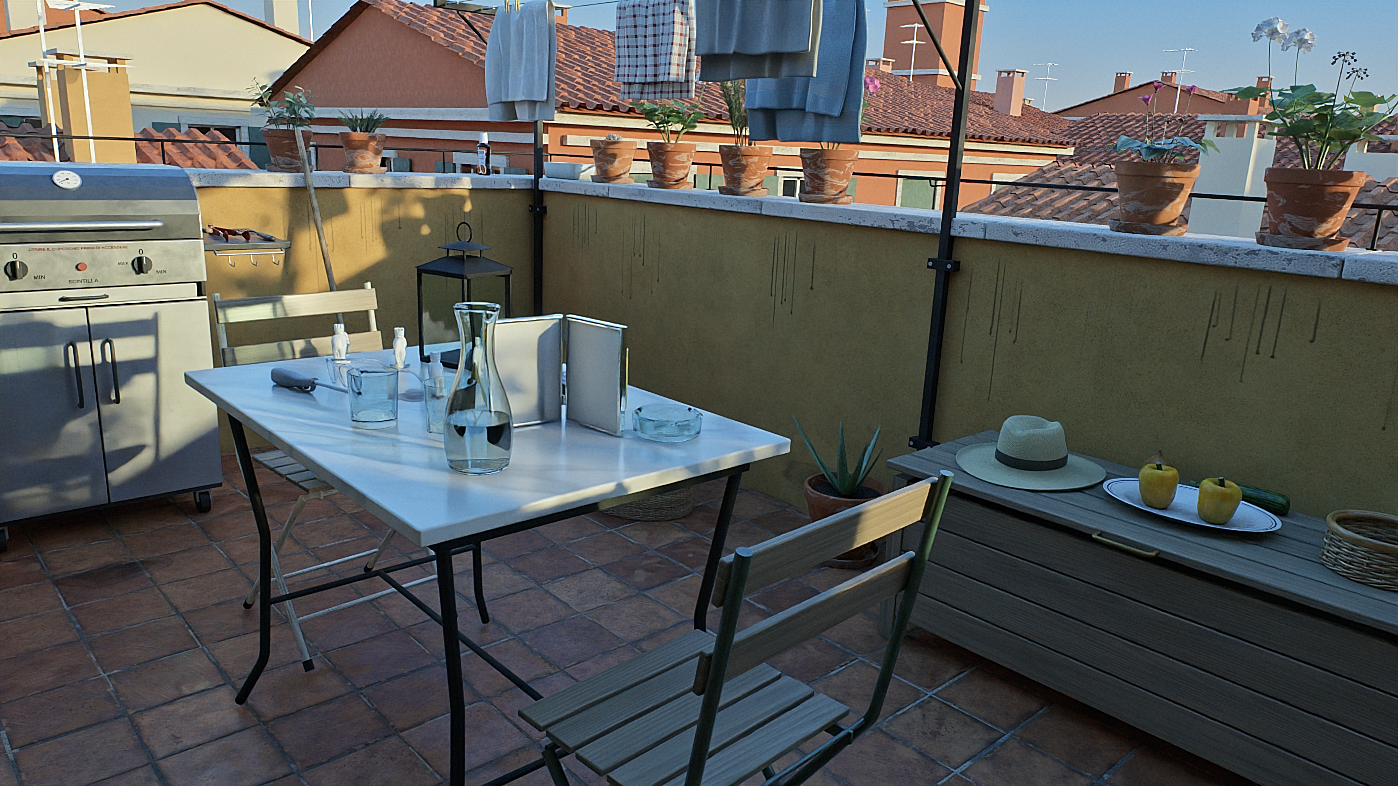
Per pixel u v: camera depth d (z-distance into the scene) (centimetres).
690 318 367.5
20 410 265.1
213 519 304.7
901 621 127.9
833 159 315.7
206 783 182.3
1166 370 238.4
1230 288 225.0
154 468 291.6
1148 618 197.1
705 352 363.8
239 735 197.1
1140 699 200.7
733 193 349.0
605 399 160.1
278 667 223.0
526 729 203.6
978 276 273.5
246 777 184.5
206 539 289.8
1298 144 219.1
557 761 128.7
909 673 232.8
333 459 142.1
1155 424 242.2
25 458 268.4
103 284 271.8
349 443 149.7
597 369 160.1
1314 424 216.0
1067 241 250.1
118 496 286.5
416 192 396.8
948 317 282.7
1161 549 190.7
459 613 251.9
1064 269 254.3
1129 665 201.5
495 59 384.1
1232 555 188.8
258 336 366.6
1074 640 210.0
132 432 285.3
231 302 225.4
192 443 297.4
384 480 134.4
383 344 401.5
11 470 266.8
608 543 300.5
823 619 114.2
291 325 374.1
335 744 195.7
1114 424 250.1
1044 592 213.8
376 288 394.2
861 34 276.1
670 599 265.2
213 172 341.9
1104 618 204.2
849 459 318.4
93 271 269.5
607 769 120.4
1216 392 230.4
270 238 305.9
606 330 157.2
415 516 122.3
